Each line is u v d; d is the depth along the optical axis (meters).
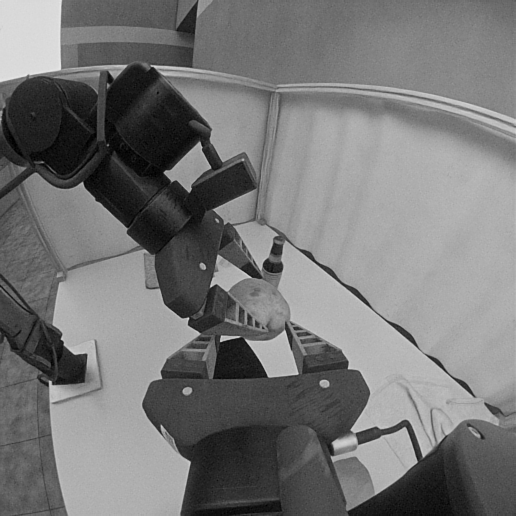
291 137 0.739
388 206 0.510
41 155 0.086
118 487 0.156
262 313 0.191
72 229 0.532
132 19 1.514
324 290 0.665
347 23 0.472
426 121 0.345
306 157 0.699
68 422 0.217
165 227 0.133
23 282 1.210
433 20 0.263
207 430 0.064
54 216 0.471
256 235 0.914
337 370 0.101
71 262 0.574
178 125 0.106
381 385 0.382
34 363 0.202
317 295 0.643
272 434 0.053
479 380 0.308
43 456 0.368
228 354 0.433
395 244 0.515
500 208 0.259
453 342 0.387
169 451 0.240
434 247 0.407
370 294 0.624
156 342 0.434
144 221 0.127
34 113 0.068
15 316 0.186
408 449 0.240
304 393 0.085
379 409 0.331
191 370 0.107
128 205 0.123
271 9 0.692
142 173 0.122
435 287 0.435
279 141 0.787
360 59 0.510
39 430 0.462
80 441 0.198
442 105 0.272
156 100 0.094
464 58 0.259
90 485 0.139
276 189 0.891
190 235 0.150
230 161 0.132
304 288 0.665
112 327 0.437
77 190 0.480
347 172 0.581
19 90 0.055
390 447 0.254
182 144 0.120
